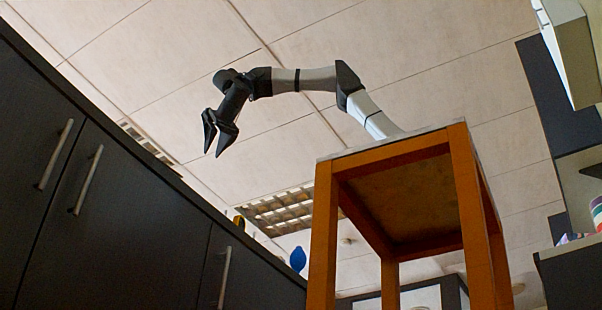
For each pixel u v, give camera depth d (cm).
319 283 88.1
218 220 120.9
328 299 86.4
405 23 270.5
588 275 125.0
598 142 147.4
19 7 269.1
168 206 107.9
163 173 108.9
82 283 81.4
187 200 114.6
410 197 114.8
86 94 324.7
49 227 79.0
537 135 330.4
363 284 511.6
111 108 334.1
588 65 125.0
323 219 96.9
